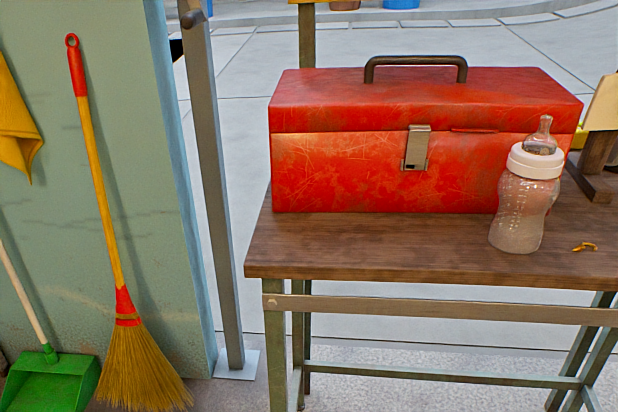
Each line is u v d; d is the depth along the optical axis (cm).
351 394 147.0
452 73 70.6
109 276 135.6
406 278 61.5
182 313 139.8
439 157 64.9
